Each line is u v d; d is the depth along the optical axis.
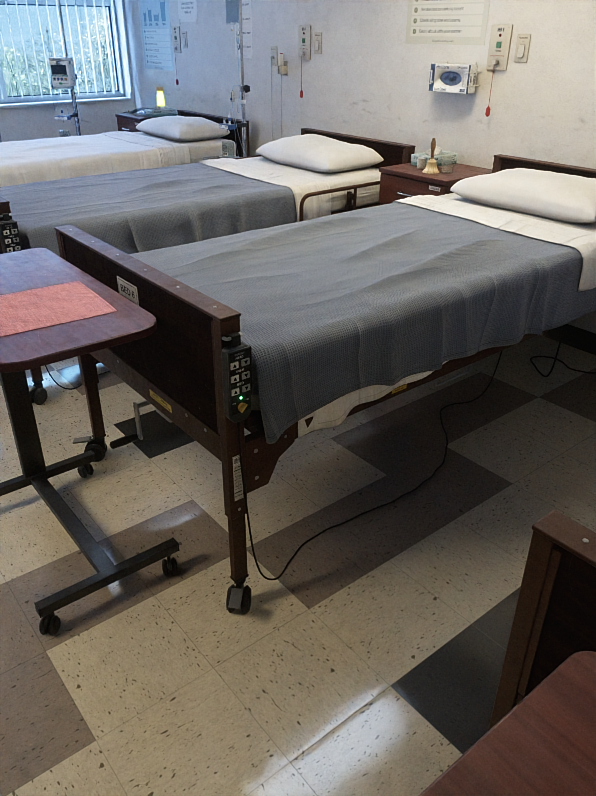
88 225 2.625
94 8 5.502
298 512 2.155
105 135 4.846
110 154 4.178
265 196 3.099
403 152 3.588
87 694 1.564
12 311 1.534
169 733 1.478
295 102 4.354
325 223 2.438
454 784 0.657
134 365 1.856
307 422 1.684
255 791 1.366
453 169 3.327
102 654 1.664
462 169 3.328
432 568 1.932
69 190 3.121
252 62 4.575
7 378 1.983
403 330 1.768
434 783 0.658
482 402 2.793
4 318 1.497
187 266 2.050
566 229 2.444
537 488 2.271
